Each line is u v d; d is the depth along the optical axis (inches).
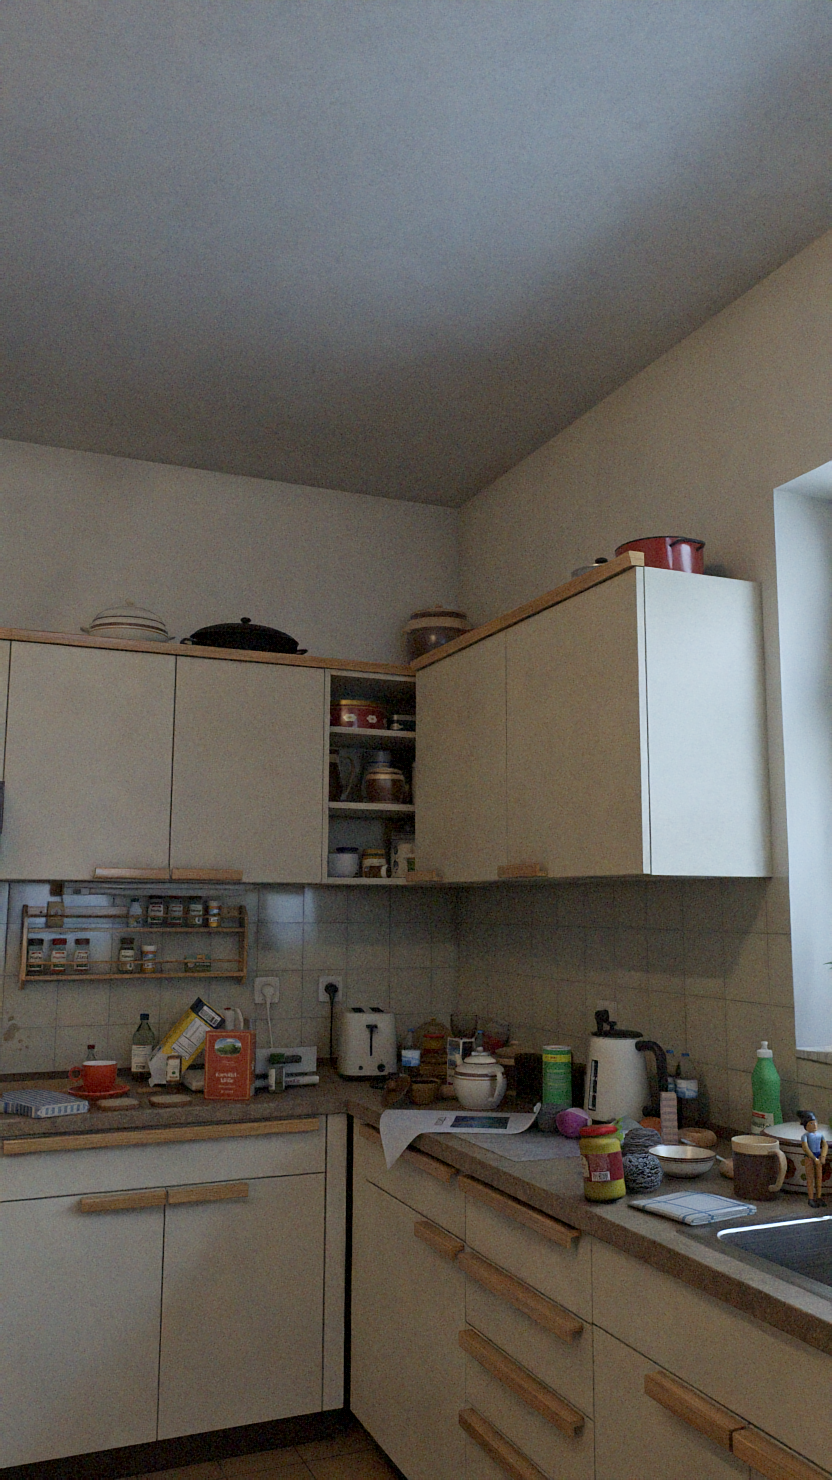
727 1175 83.75
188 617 143.05
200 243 96.25
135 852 123.99
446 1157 95.48
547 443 137.02
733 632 97.24
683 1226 71.19
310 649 148.96
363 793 145.05
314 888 144.92
